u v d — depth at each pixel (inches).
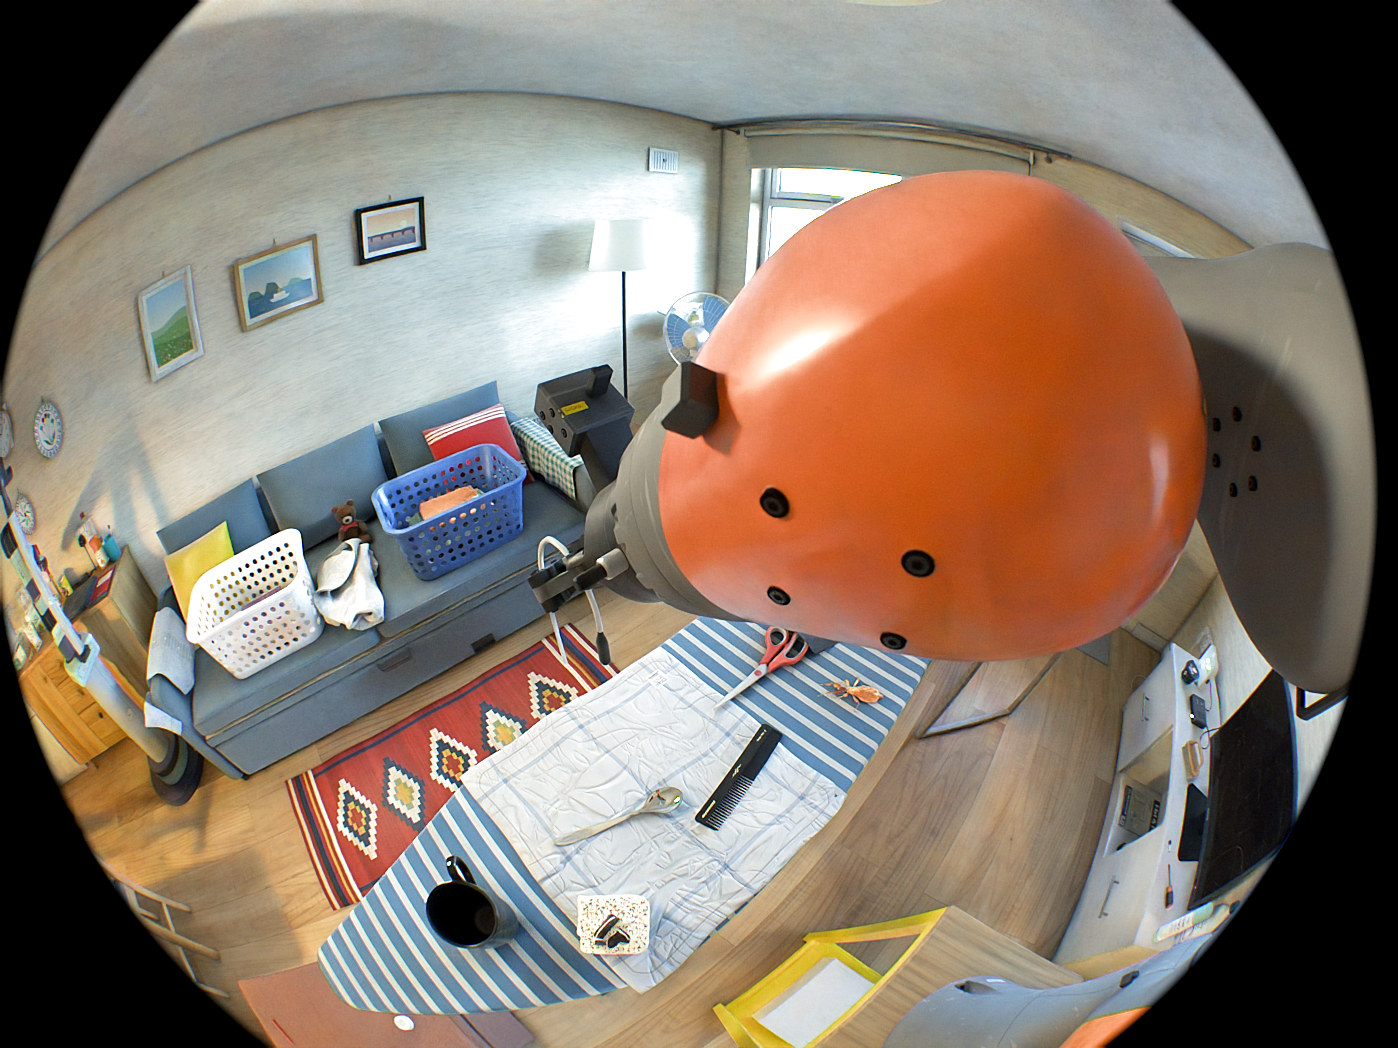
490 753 51.08
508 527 61.91
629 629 72.54
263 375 48.79
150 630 31.94
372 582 51.24
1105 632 2.38
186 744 31.04
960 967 10.02
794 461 3.15
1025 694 51.12
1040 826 36.65
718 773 20.67
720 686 25.51
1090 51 11.63
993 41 20.59
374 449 63.57
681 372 3.87
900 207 2.36
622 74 53.49
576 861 16.01
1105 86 15.67
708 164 95.73
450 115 50.68
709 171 97.13
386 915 10.86
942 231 1.99
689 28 35.61
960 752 50.73
